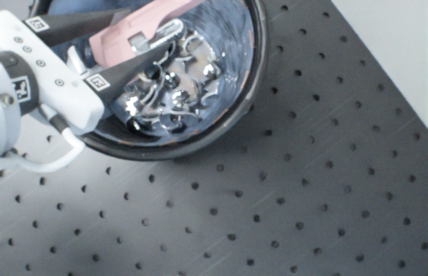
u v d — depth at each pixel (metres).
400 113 0.859
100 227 0.833
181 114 0.809
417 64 0.743
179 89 0.843
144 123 0.839
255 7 0.605
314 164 0.844
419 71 0.751
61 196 0.837
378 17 0.758
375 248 0.832
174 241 0.831
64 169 0.841
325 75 0.857
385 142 0.848
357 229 0.835
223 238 0.832
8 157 0.384
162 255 0.829
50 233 0.831
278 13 0.866
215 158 0.844
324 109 0.852
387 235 0.834
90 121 0.424
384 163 0.845
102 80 0.448
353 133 0.849
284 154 0.857
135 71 0.491
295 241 0.833
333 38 0.863
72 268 0.827
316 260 0.830
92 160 0.842
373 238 0.834
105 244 0.830
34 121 0.847
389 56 0.809
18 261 0.827
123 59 0.540
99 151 0.587
